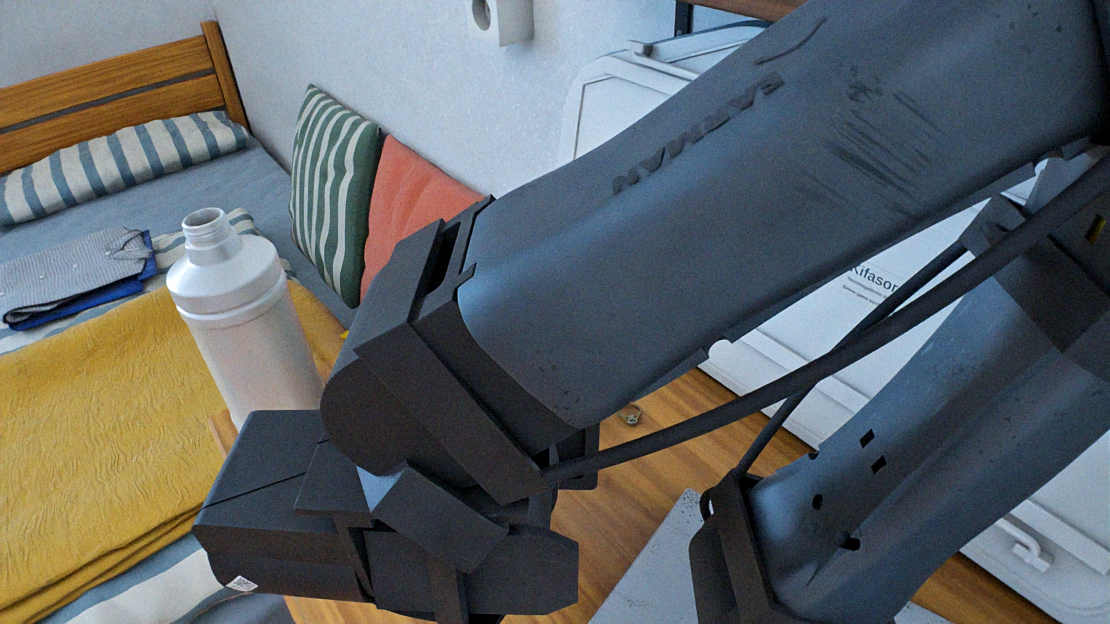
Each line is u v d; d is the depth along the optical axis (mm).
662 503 473
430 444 186
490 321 147
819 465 241
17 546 690
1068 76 109
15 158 1894
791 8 331
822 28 129
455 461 190
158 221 1664
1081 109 113
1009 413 174
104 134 2040
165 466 798
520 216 163
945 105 115
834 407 474
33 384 924
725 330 153
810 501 238
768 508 253
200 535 211
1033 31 105
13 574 664
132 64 1997
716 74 149
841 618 230
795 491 247
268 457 230
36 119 1925
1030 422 171
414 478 189
